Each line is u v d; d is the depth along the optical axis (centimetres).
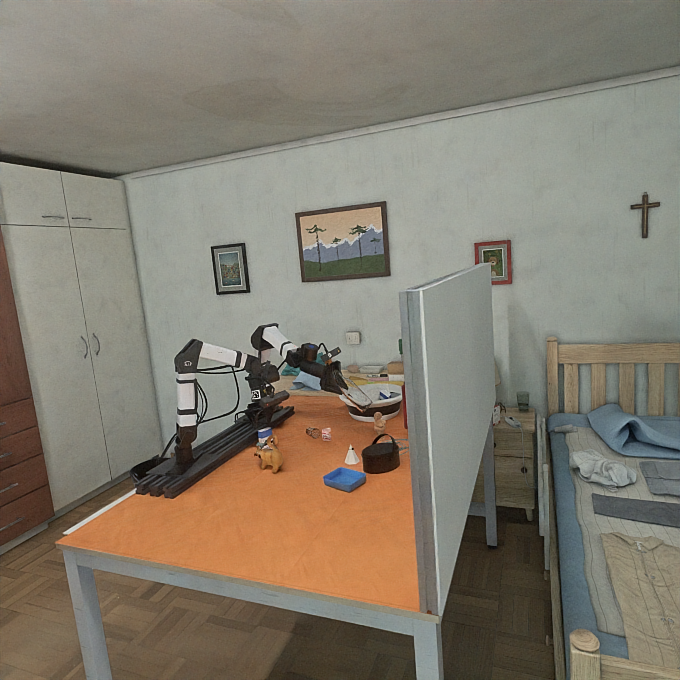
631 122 251.1
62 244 325.0
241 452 202.1
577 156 262.5
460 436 130.5
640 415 273.2
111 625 218.8
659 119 246.6
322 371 195.9
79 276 336.6
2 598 244.9
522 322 287.5
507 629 196.6
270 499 158.9
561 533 166.6
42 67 180.3
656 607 125.8
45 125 245.0
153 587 243.1
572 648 103.7
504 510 285.8
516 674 175.6
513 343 291.4
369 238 311.0
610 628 121.8
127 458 372.4
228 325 363.8
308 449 199.0
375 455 170.1
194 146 310.2
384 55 196.3
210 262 359.9
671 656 111.0
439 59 205.3
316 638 200.7
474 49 198.2
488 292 217.1
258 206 337.5
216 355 182.6
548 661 179.9
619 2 169.3
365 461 171.9
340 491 160.2
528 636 192.2
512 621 200.7
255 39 173.0
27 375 295.6
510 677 174.6
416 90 241.4
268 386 228.9
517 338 290.1
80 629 148.1
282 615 215.7
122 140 283.0
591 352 271.6
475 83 238.8
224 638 205.1
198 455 187.4
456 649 189.0
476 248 287.7
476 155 280.8
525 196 275.2
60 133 260.0
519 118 269.5
